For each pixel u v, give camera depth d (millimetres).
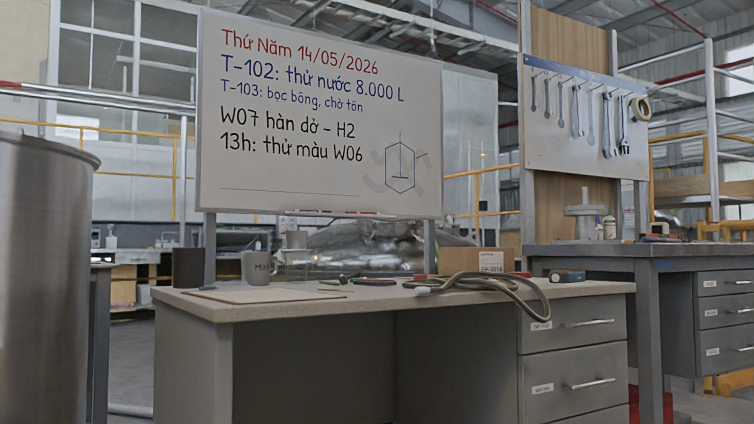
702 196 3591
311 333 1587
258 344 1501
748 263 1839
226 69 1604
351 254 4402
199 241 6545
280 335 1536
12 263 923
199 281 1339
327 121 1772
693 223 10187
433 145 1999
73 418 1075
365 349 1679
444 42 7220
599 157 2161
